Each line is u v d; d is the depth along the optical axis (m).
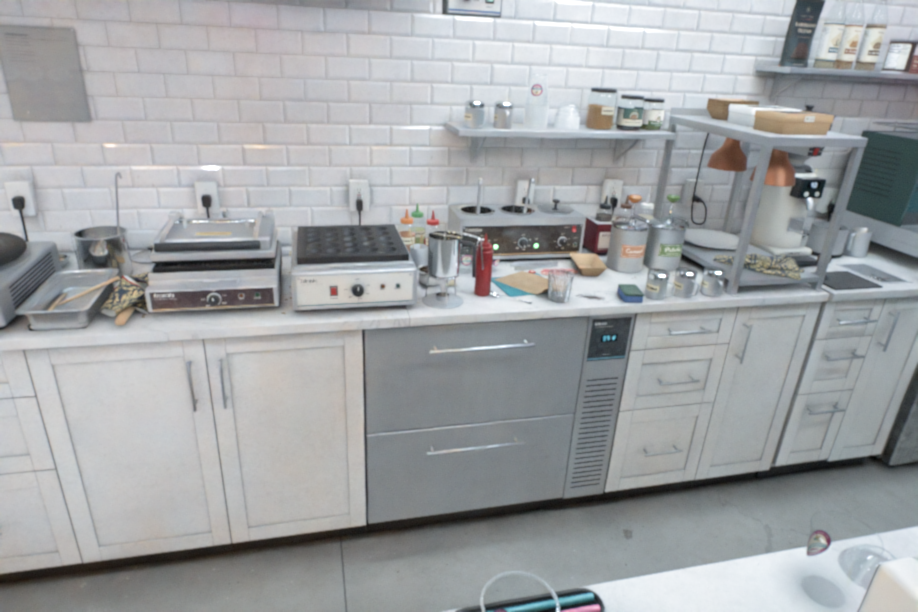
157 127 2.090
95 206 2.144
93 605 1.883
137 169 2.128
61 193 2.104
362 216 2.390
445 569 2.084
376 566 2.081
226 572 2.026
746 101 2.279
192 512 1.931
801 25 2.374
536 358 2.002
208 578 2.000
